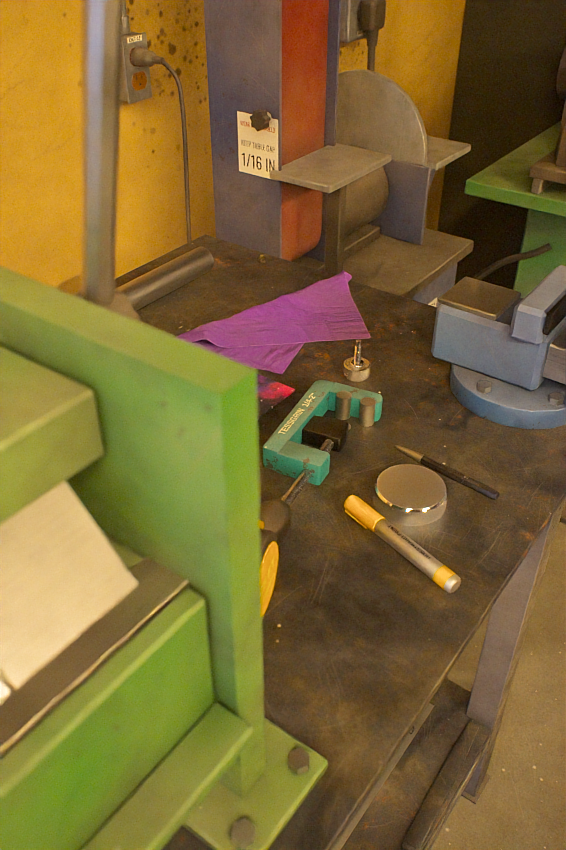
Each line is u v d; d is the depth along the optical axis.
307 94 1.339
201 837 0.495
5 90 1.215
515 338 0.818
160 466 0.374
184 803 0.405
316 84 1.349
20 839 0.342
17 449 0.342
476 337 0.867
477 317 0.859
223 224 1.456
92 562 0.371
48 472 0.363
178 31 1.457
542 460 0.808
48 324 0.372
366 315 1.056
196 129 1.589
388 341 1.001
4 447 0.335
